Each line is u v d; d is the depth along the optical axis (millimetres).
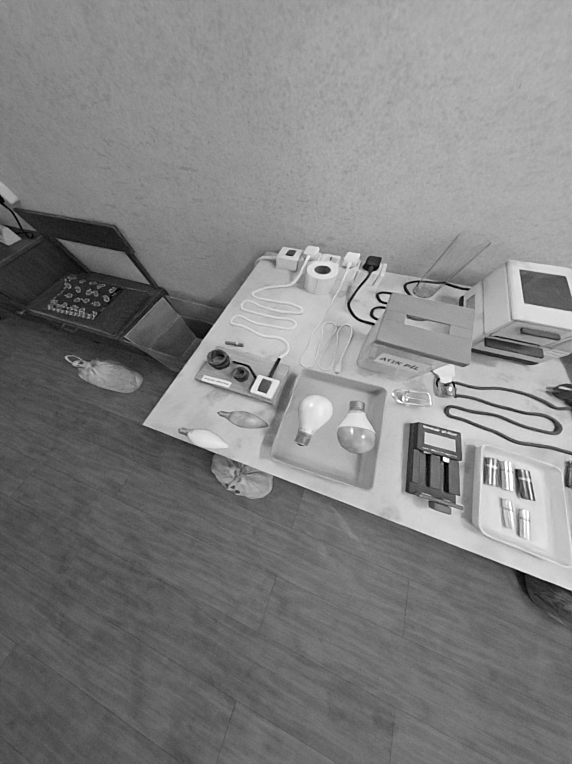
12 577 864
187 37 337
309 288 547
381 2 264
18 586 850
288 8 288
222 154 468
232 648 747
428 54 285
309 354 469
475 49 272
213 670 725
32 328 1514
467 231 452
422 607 775
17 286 967
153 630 776
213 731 666
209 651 746
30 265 980
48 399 1241
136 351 1100
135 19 338
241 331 508
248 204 552
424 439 351
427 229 473
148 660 742
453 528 314
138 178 585
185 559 868
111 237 816
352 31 288
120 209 708
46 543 913
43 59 419
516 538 303
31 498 998
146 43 357
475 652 720
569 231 400
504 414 390
